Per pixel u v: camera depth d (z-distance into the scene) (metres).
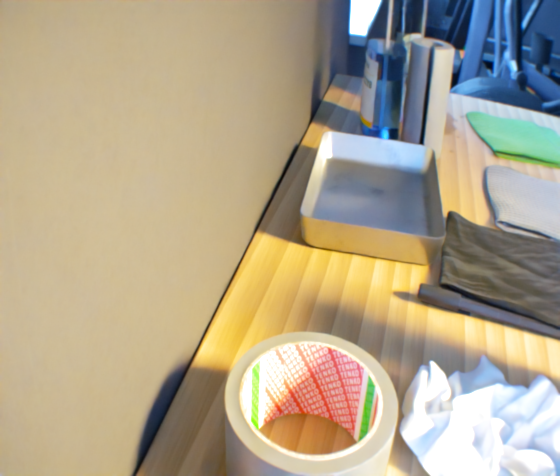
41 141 0.201
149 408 0.345
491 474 0.330
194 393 0.384
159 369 0.355
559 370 0.411
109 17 0.235
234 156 0.458
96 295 0.261
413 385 0.373
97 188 0.249
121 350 0.296
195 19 0.334
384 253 0.520
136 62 0.268
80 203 0.236
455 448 0.330
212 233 0.429
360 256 0.530
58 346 0.232
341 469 0.275
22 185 0.193
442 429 0.346
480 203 0.630
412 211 0.602
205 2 0.345
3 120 0.176
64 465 0.245
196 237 0.394
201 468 0.334
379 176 0.666
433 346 0.432
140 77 0.275
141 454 0.339
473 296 0.463
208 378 0.396
